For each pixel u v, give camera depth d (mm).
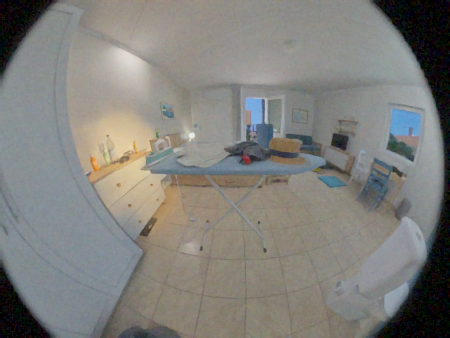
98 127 687
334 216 803
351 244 391
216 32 723
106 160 777
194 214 1270
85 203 321
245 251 779
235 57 1356
